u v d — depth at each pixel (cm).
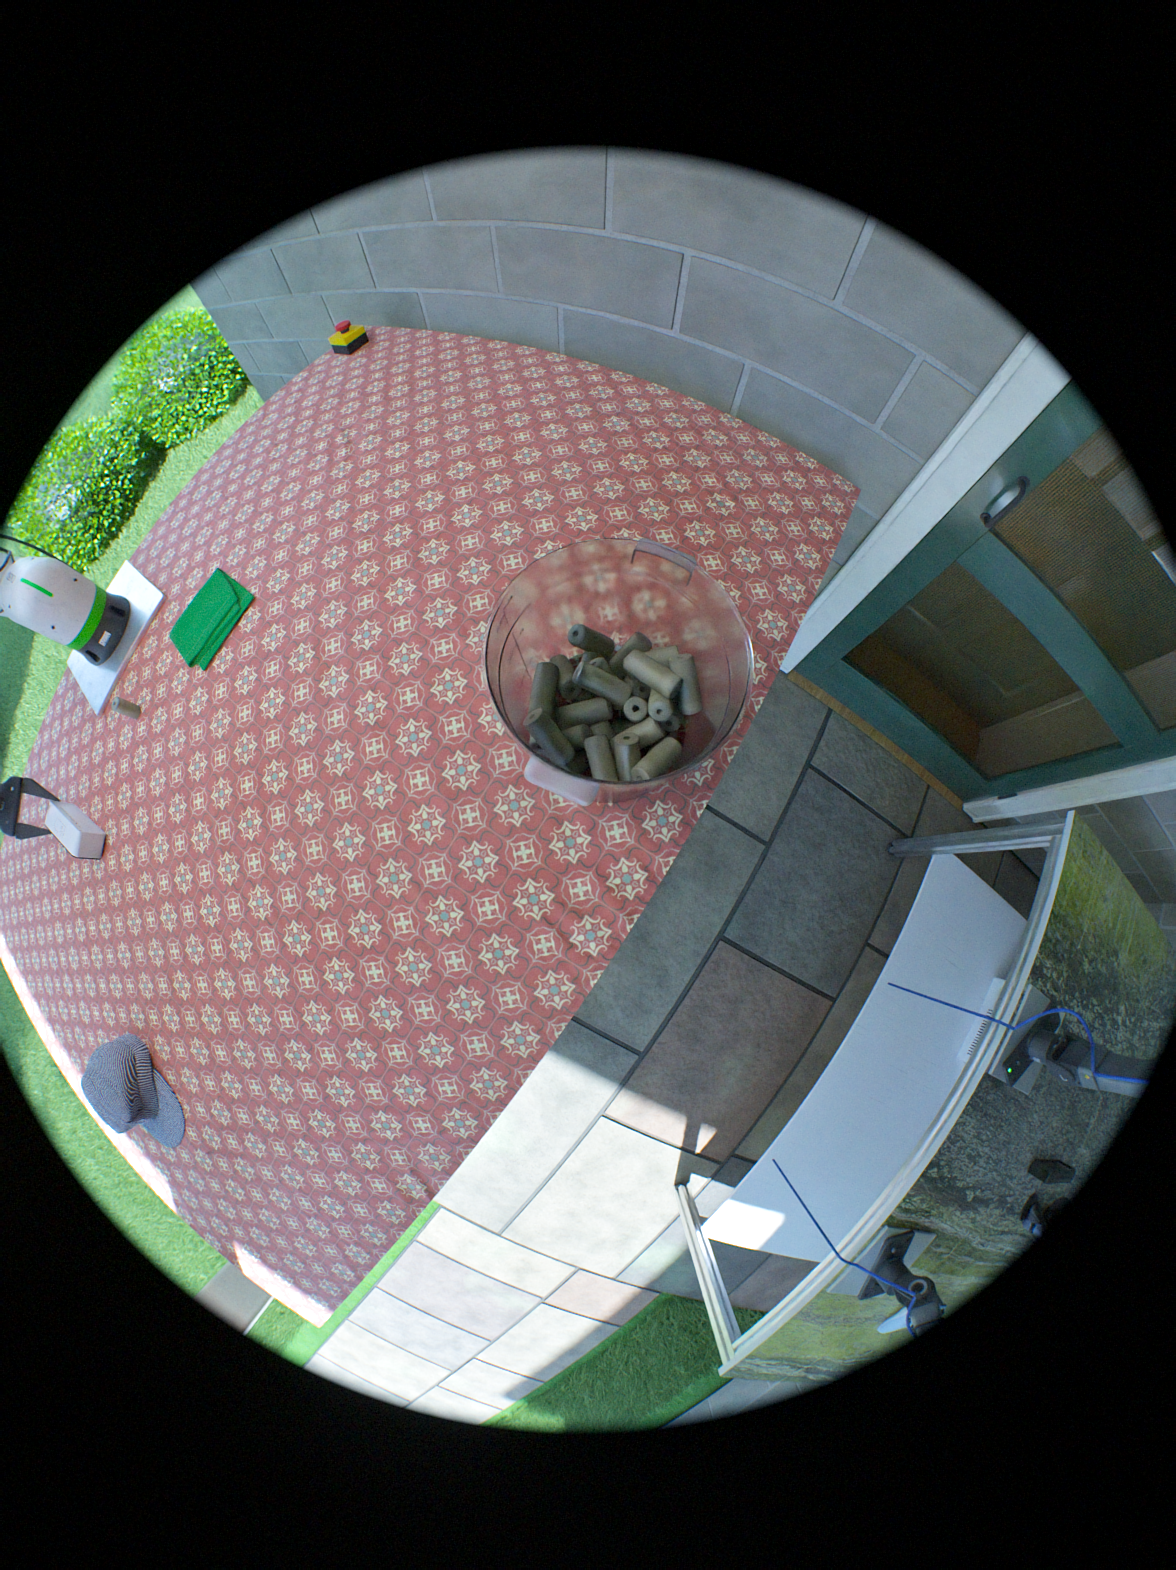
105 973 50.7
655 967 136.0
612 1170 124.8
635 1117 128.2
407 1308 110.0
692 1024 133.1
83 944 51.3
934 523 64.7
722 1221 99.9
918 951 112.5
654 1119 128.0
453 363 68.9
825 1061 130.0
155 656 59.3
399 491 62.8
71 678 59.5
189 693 58.0
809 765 145.7
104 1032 48.8
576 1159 125.6
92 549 158.9
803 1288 52.5
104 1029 48.9
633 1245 118.7
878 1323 44.8
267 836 54.7
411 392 67.5
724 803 143.5
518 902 53.7
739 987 134.7
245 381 178.5
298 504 63.2
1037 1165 48.0
